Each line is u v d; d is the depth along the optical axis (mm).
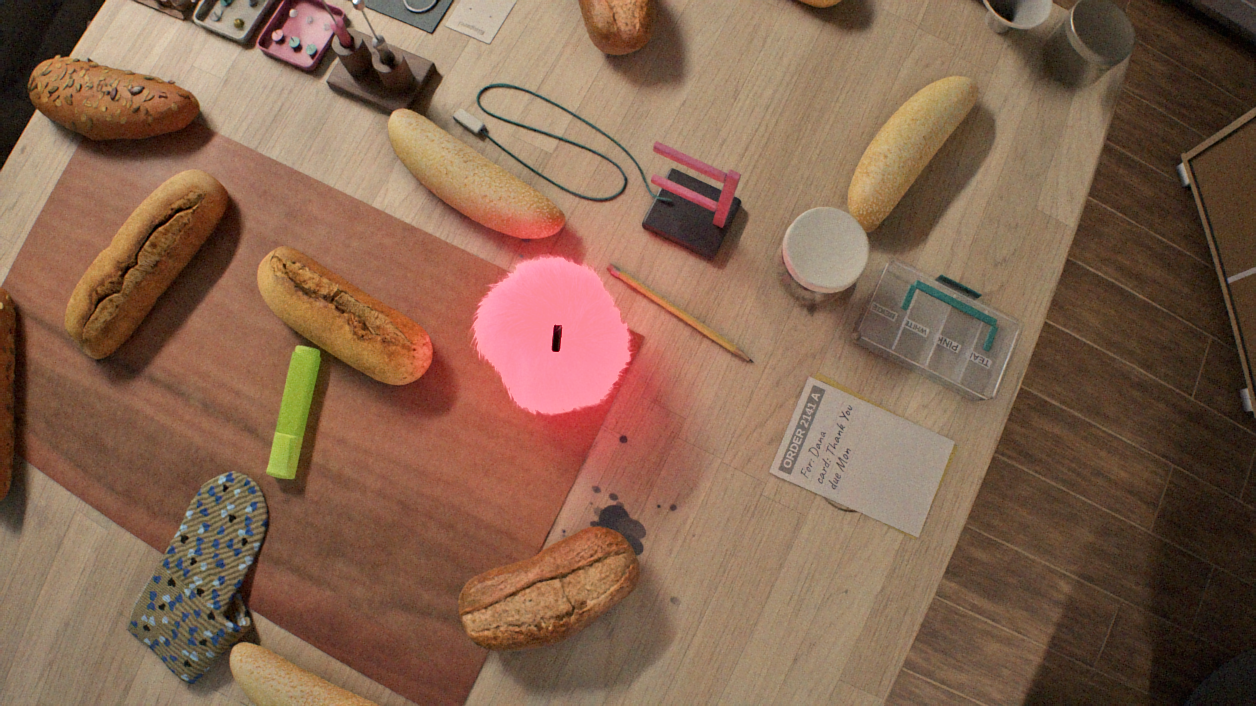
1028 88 761
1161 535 1574
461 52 761
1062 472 1595
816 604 681
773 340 718
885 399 710
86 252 726
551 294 618
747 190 740
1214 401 1621
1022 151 750
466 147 711
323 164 742
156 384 706
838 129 751
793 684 670
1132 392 1623
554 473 697
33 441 696
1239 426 1613
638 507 694
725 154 746
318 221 732
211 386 706
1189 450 1603
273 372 709
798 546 689
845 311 723
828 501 695
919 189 742
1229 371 1632
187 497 690
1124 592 1555
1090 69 766
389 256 727
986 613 1549
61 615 671
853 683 670
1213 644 1536
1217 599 1551
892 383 712
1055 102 759
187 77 758
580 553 640
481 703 666
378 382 708
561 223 710
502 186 696
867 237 734
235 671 637
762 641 676
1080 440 1606
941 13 773
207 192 699
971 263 731
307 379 693
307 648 671
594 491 695
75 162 742
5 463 670
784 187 741
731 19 769
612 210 736
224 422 701
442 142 703
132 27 768
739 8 771
